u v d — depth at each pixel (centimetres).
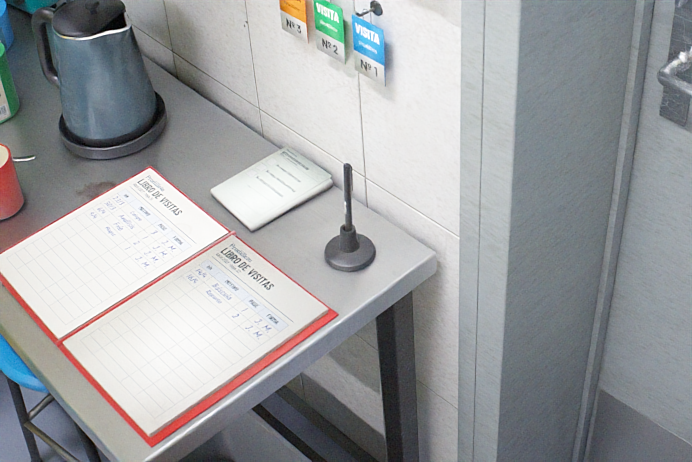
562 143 127.9
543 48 114.7
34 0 185.0
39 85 170.4
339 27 130.5
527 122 118.9
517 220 127.4
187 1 160.7
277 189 147.3
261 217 142.3
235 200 145.2
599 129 134.4
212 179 150.8
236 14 151.3
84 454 193.0
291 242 140.1
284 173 150.2
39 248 135.8
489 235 130.3
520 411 156.3
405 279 135.6
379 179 143.9
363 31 127.2
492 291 135.7
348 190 131.4
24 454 191.4
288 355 123.6
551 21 113.6
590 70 125.5
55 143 157.2
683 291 149.3
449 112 125.5
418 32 122.6
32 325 125.5
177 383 117.9
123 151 154.1
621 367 168.4
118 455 109.7
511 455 162.2
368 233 141.9
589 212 143.2
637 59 131.6
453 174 130.8
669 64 127.3
